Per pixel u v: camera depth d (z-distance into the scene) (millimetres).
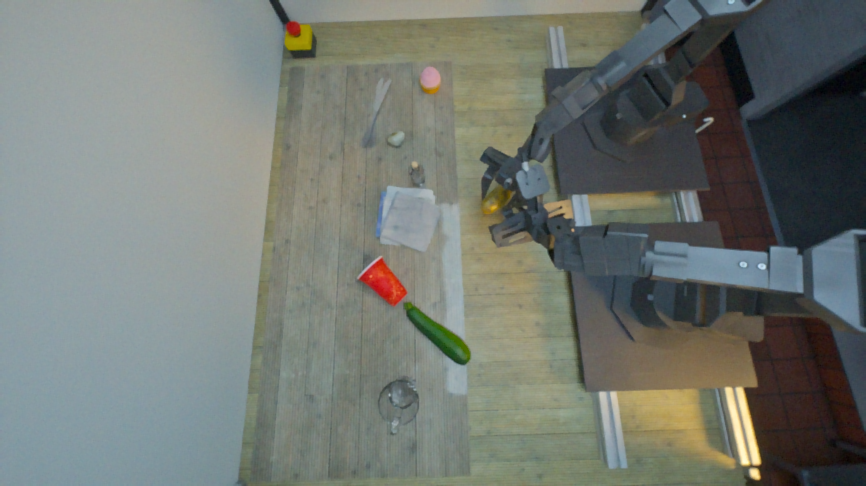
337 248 785
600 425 663
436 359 721
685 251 365
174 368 523
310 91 892
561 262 439
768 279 325
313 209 810
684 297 598
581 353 679
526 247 781
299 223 801
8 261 328
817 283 303
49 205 364
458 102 879
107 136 430
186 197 560
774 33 1630
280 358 726
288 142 855
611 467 633
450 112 871
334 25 946
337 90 892
